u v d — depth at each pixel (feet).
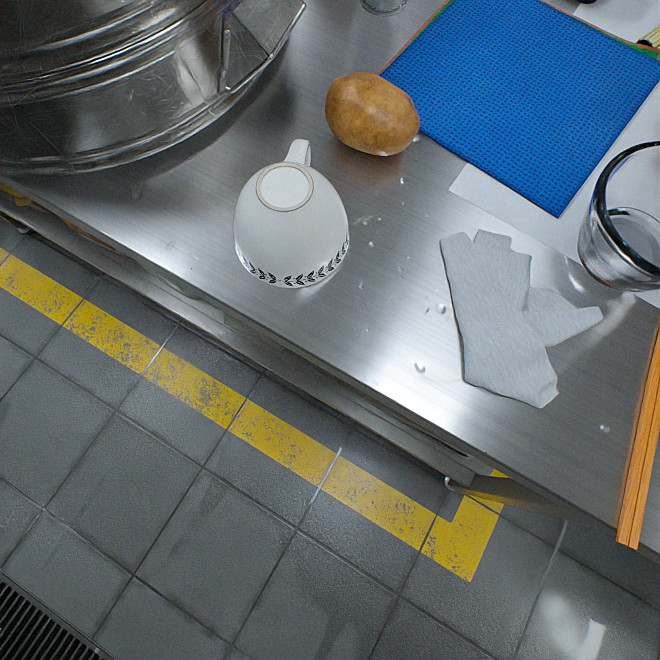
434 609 3.369
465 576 3.439
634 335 1.318
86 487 3.639
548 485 1.186
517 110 1.562
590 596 3.398
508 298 1.313
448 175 1.495
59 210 1.499
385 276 1.377
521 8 1.720
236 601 3.384
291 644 3.296
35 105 1.181
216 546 3.503
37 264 4.273
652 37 1.638
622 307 1.346
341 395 3.162
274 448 3.738
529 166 1.488
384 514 3.578
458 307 1.316
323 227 1.205
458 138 1.525
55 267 4.264
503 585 3.420
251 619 3.346
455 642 3.302
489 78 1.609
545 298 1.340
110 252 3.514
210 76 1.378
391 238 1.419
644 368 1.287
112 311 4.123
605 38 1.670
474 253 1.365
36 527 3.544
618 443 1.220
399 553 3.489
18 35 1.009
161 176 1.492
